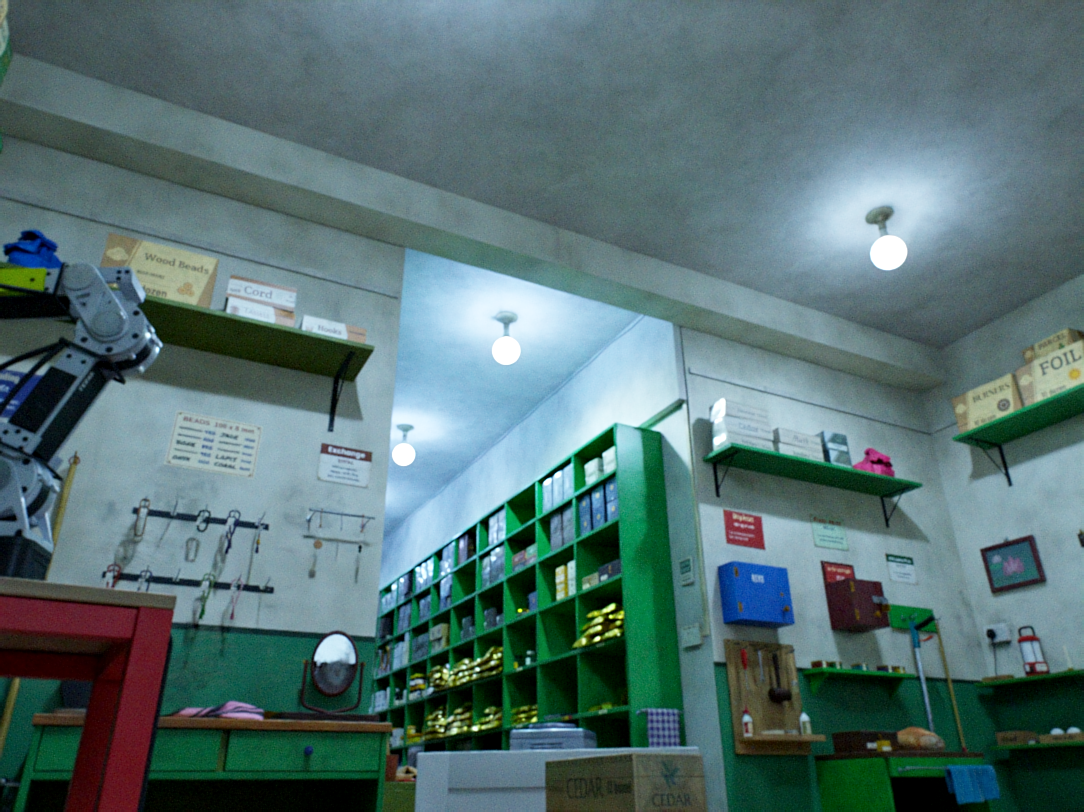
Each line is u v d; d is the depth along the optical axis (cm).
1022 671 413.8
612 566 392.0
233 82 305.4
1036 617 412.7
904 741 350.6
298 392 311.8
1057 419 417.9
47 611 77.4
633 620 370.2
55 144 303.2
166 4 275.1
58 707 237.6
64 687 232.4
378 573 298.1
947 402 484.3
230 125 322.2
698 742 350.9
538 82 307.1
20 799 192.0
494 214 369.2
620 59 297.9
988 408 428.7
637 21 283.4
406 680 664.2
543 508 472.2
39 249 271.3
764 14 281.4
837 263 414.6
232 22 281.8
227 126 321.3
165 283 276.0
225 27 283.6
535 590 502.6
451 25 283.9
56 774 197.3
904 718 389.6
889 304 450.1
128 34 285.7
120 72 300.6
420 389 537.3
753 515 396.3
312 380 316.5
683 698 365.8
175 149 306.6
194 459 283.6
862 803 329.3
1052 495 417.4
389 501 739.9
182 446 283.5
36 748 197.2
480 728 484.0
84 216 298.9
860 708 379.3
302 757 223.6
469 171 350.4
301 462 301.3
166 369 291.8
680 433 408.1
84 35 285.9
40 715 199.2
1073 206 376.1
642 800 106.3
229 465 288.4
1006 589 427.0
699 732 351.6
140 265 274.6
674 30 286.9
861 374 478.0
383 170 349.2
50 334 278.1
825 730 364.7
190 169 316.1
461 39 289.2
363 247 352.7
